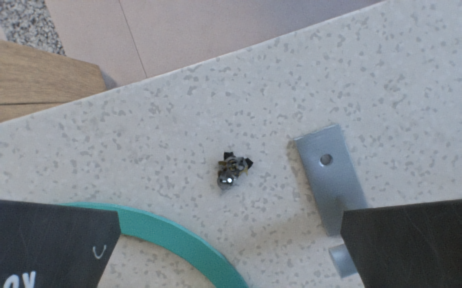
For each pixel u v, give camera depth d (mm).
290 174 185
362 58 178
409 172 187
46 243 85
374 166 186
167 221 184
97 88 838
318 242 191
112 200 185
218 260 186
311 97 180
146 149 182
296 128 182
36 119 179
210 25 905
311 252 192
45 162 182
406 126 183
